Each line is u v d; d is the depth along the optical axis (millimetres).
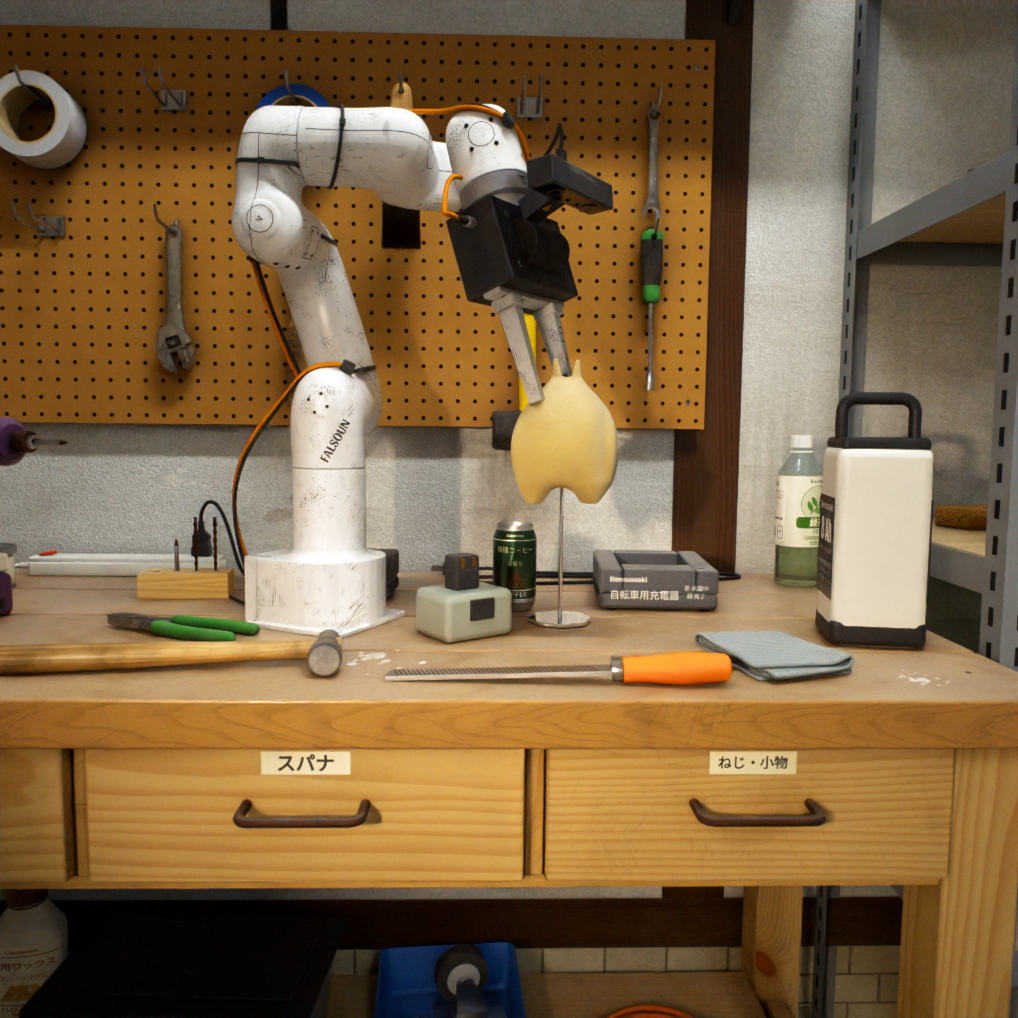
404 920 1346
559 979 1302
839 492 853
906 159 1266
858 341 1284
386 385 1253
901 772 732
